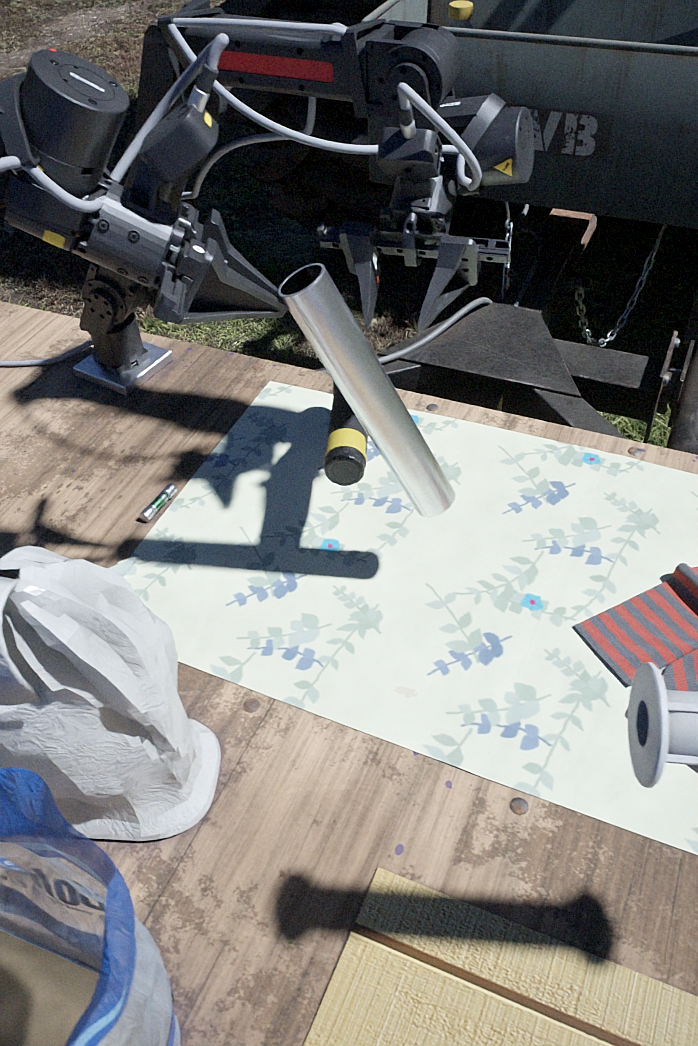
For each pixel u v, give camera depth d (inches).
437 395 51.77
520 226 66.21
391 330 87.14
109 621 20.50
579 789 27.66
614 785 27.70
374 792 27.95
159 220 23.77
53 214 22.75
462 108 29.83
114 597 22.02
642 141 50.86
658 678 15.54
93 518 37.50
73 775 23.76
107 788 24.77
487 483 37.85
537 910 25.13
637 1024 22.88
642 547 34.80
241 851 26.78
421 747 28.97
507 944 24.44
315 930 25.03
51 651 20.35
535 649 31.53
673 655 30.78
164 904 25.75
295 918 25.29
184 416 42.24
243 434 41.00
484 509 36.73
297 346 86.39
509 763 28.38
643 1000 23.28
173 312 22.59
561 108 51.45
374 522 36.48
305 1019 23.41
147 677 22.59
